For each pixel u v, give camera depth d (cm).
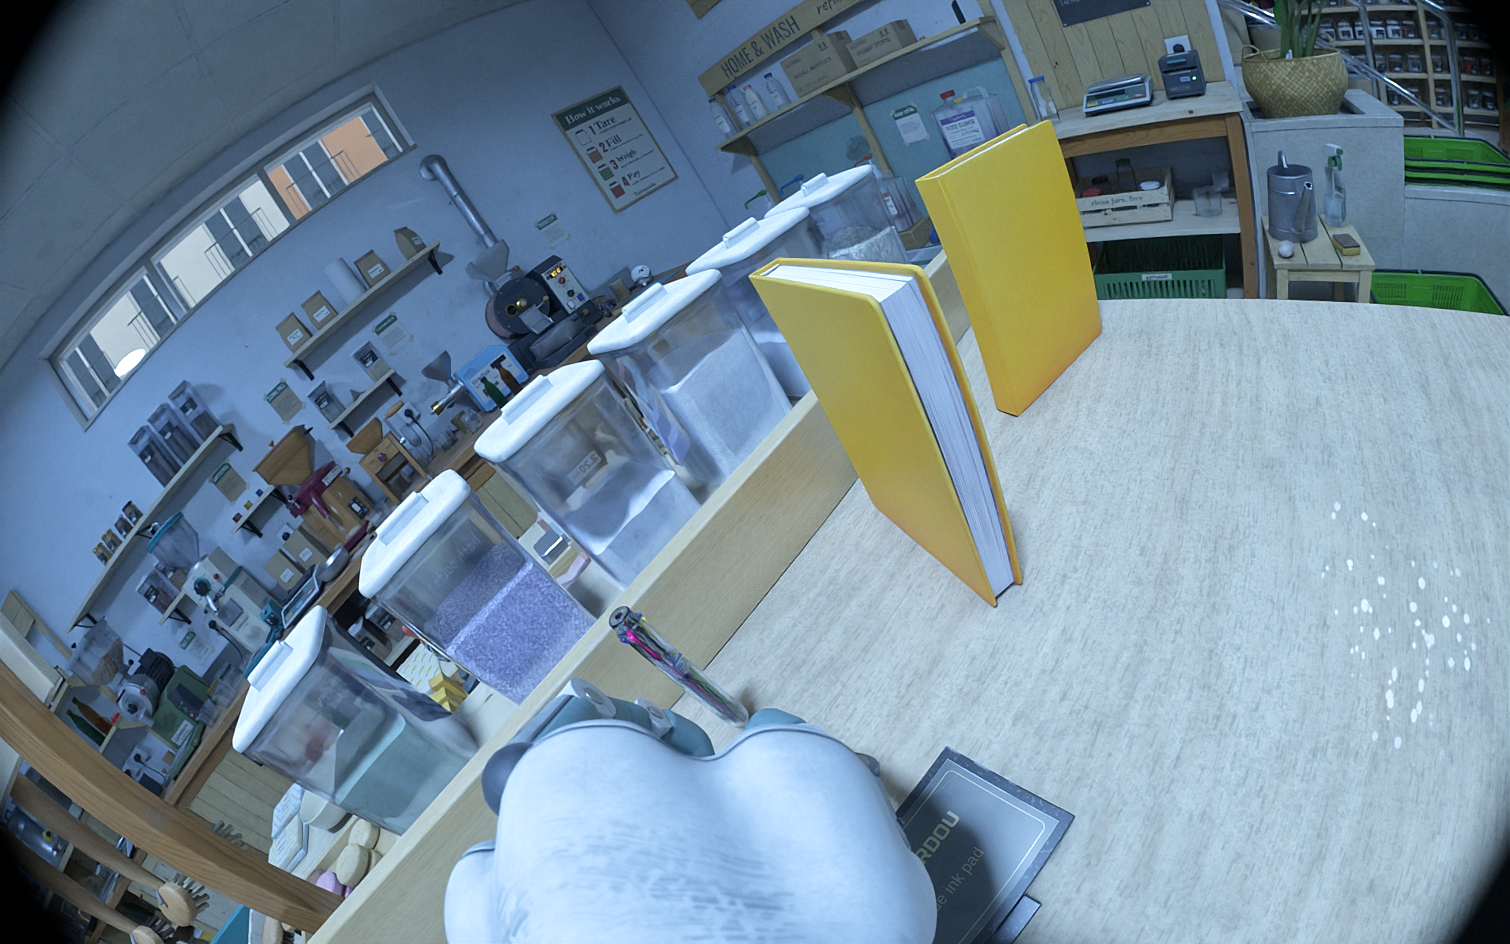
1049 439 37.4
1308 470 21.9
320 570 157.6
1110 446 33.4
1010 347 38.1
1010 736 23.0
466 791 26.1
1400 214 68.3
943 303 52.4
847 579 37.7
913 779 23.9
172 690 122.0
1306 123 76.8
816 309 24.6
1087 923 14.0
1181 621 21.8
